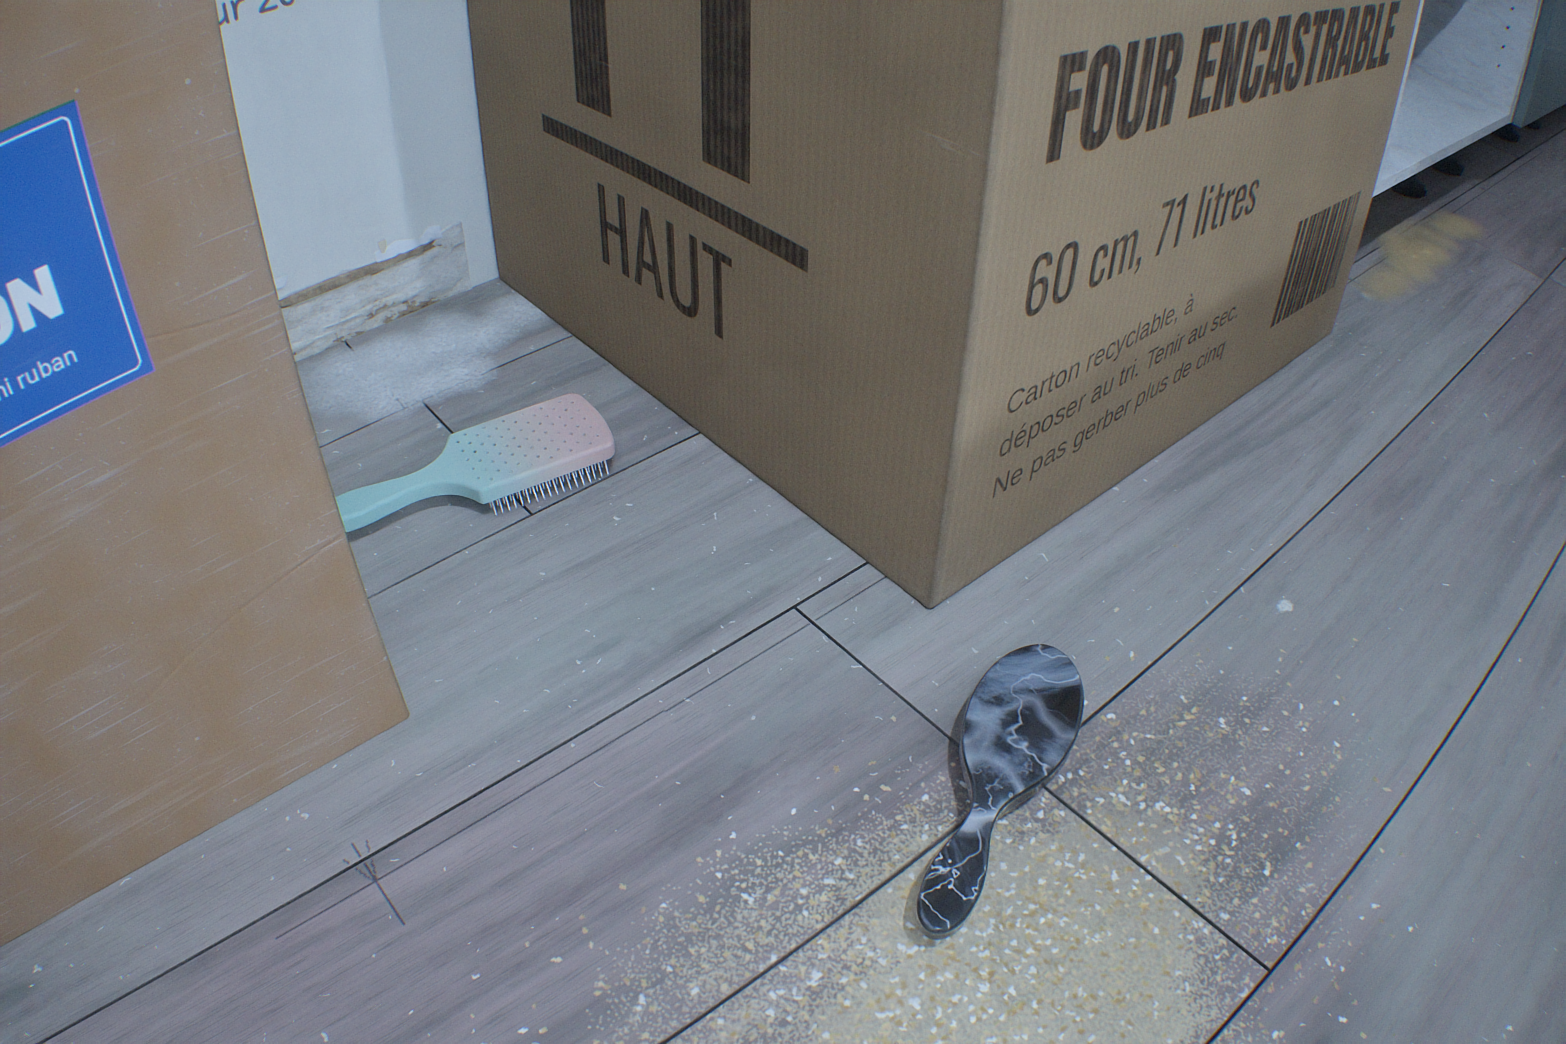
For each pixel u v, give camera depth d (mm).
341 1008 542
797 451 819
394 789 655
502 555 813
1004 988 569
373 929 582
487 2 877
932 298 633
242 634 569
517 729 695
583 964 575
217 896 587
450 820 641
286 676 606
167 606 523
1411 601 793
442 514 846
